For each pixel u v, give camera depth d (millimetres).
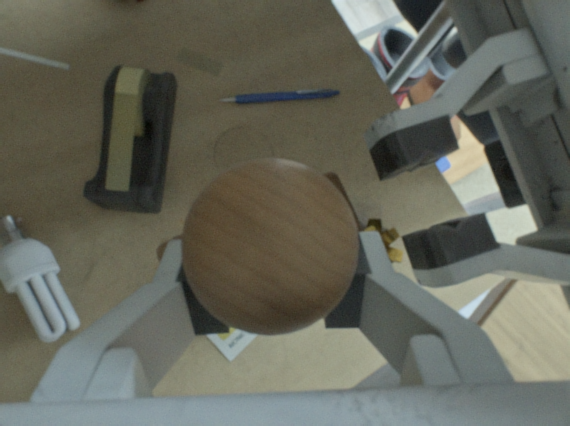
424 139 93
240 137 410
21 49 392
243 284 54
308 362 374
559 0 91
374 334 82
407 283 75
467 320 65
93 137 386
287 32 444
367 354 384
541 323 533
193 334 86
